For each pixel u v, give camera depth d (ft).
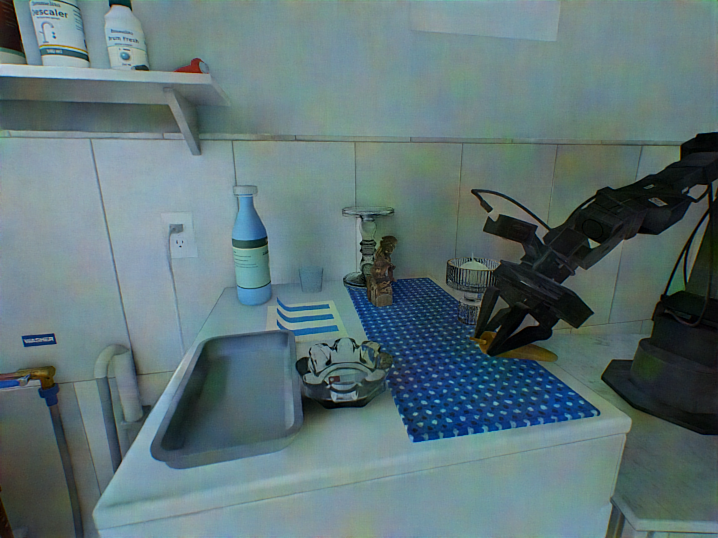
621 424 1.247
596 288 3.741
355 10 2.623
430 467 1.112
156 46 2.427
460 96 2.946
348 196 2.946
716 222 1.806
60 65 1.984
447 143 3.010
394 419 1.257
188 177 2.660
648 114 3.359
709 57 3.340
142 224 2.676
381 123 2.869
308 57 2.638
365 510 1.104
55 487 3.060
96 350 2.840
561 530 1.331
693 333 1.844
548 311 1.288
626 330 3.985
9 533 2.932
